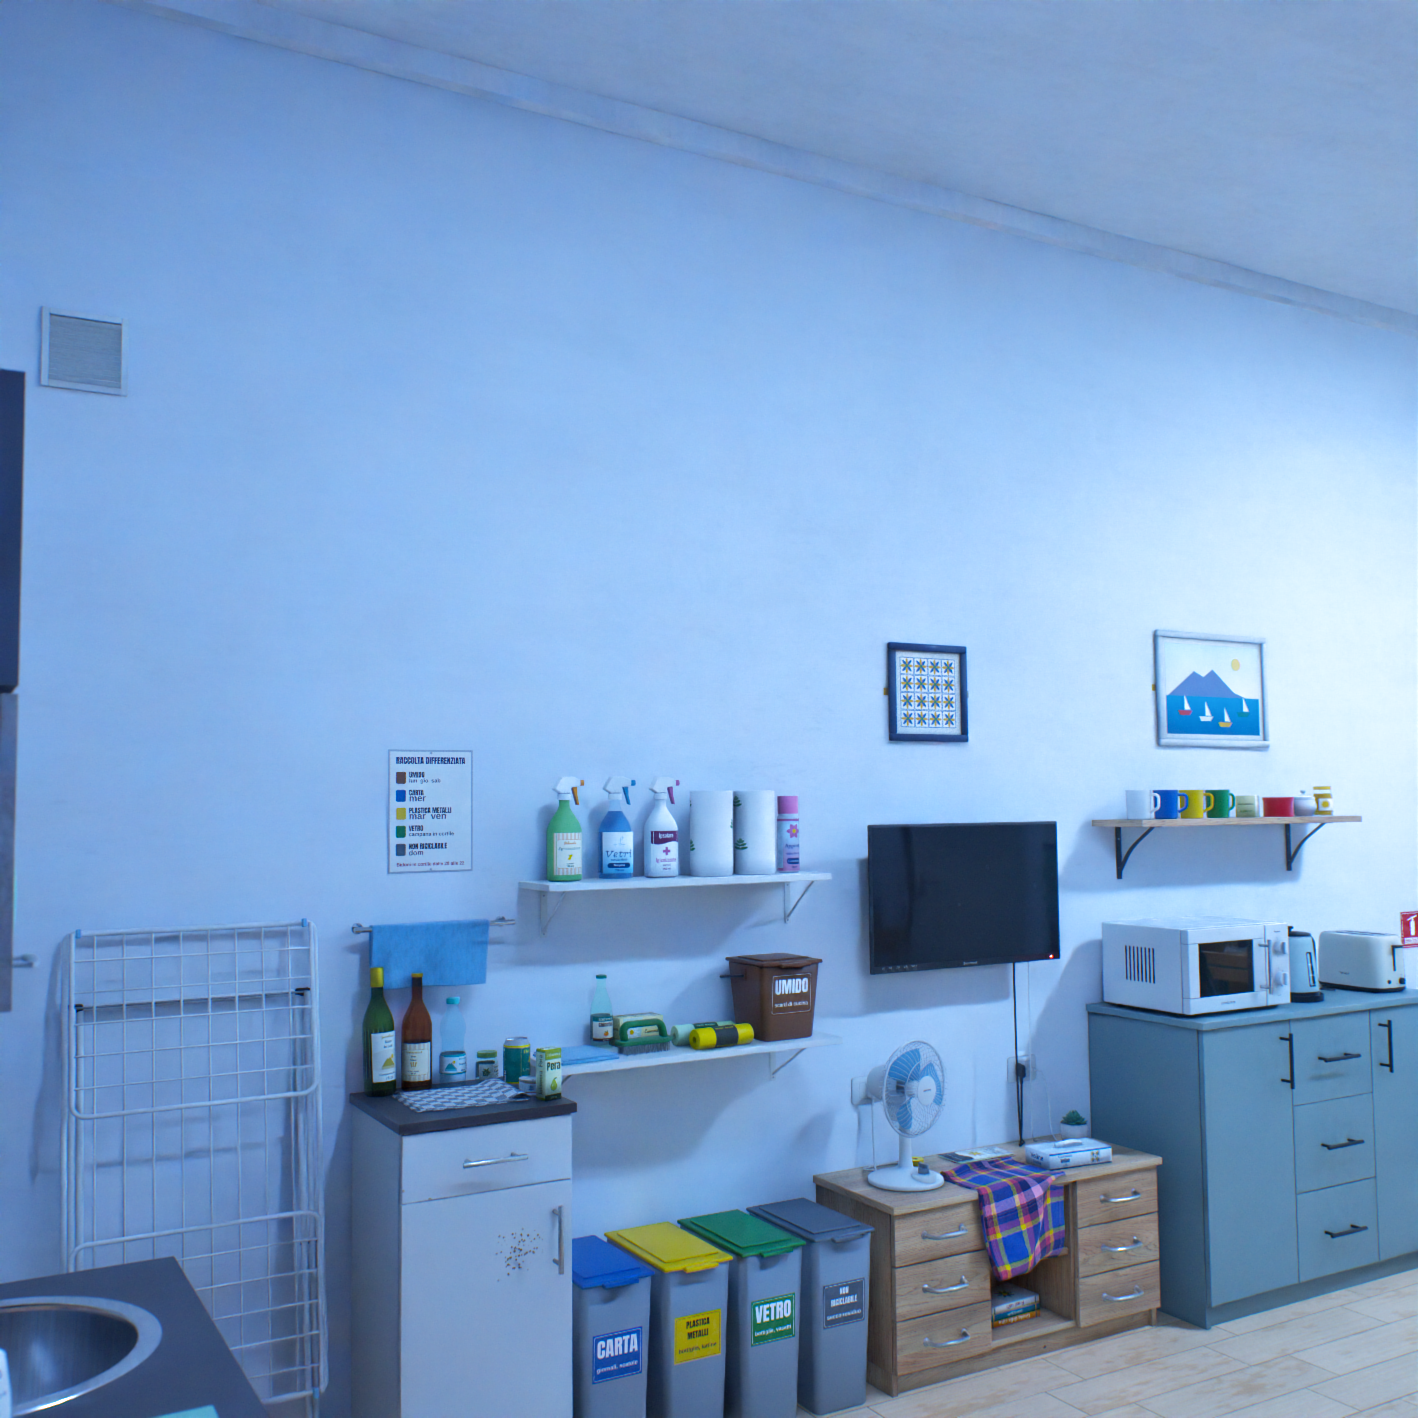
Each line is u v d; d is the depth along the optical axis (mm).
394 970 3372
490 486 3637
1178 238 4825
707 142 3976
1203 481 4999
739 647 3986
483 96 3676
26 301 3113
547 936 3641
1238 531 5076
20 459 1587
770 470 4076
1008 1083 4383
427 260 3589
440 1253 3045
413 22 3451
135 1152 3118
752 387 4062
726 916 3912
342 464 3446
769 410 4087
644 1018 3683
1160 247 4888
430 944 3424
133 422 3209
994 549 4487
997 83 3771
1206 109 3924
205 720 3249
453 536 3578
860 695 4188
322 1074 3333
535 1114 3165
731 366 4030
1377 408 5529
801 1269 3617
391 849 3446
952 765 4348
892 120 3970
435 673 3533
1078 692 4633
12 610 1573
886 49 3595
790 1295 3527
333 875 3374
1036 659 4549
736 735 3964
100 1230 3074
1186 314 5007
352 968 3383
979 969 4352
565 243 3788
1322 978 4930
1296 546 5232
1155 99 3866
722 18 3446
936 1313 3734
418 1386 3003
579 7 3393
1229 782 4971
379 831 3437
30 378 3107
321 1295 3140
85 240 3182
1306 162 4258
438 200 3613
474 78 3630
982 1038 4342
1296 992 4545
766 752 4010
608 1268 3343
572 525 3748
